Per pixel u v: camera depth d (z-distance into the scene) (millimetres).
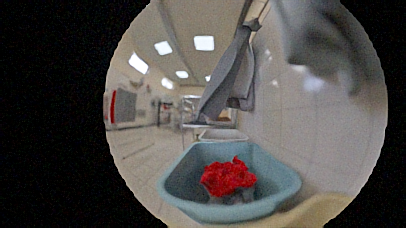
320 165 114
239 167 293
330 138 112
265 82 438
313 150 150
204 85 5770
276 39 311
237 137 864
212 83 336
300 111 216
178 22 819
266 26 387
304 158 170
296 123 227
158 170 383
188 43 1727
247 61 572
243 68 558
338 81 97
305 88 197
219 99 363
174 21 720
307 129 184
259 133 476
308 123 183
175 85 4542
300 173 163
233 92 520
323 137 131
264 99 444
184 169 187
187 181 172
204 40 1764
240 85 515
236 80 523
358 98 51
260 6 430
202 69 3561
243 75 534
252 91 571
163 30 778
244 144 465
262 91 471
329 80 121
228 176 214
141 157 341
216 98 351
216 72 352
